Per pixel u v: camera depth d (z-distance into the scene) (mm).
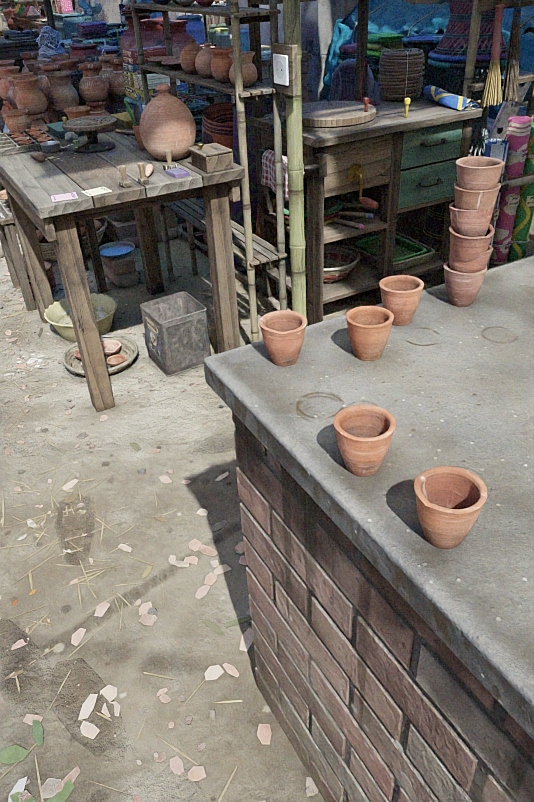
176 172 2071
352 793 1080
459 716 678
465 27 2765
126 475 2073
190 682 1470
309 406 849
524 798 618
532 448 758
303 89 4367
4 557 1810
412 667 748
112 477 2069
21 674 1506
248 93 2067
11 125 3990
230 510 1921
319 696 1072
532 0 2613
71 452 2185
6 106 4760
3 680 1492
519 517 668
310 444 783
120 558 1786
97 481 2056
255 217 3203
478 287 1038
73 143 2289
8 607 1666
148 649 1545
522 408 824
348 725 991
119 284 3253
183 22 4390
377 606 772
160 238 3763
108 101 4612
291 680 1204
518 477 718
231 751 1338
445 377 891
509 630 559
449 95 2646
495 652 543
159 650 1542
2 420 2354
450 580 606
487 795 681
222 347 2527
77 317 2153
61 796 1279
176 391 2464
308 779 1284
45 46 5600
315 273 2650
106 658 1531
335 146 2408
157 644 1556
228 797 1266
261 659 1332
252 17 2006
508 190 2900
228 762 1320
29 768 1328
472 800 720
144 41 4673
